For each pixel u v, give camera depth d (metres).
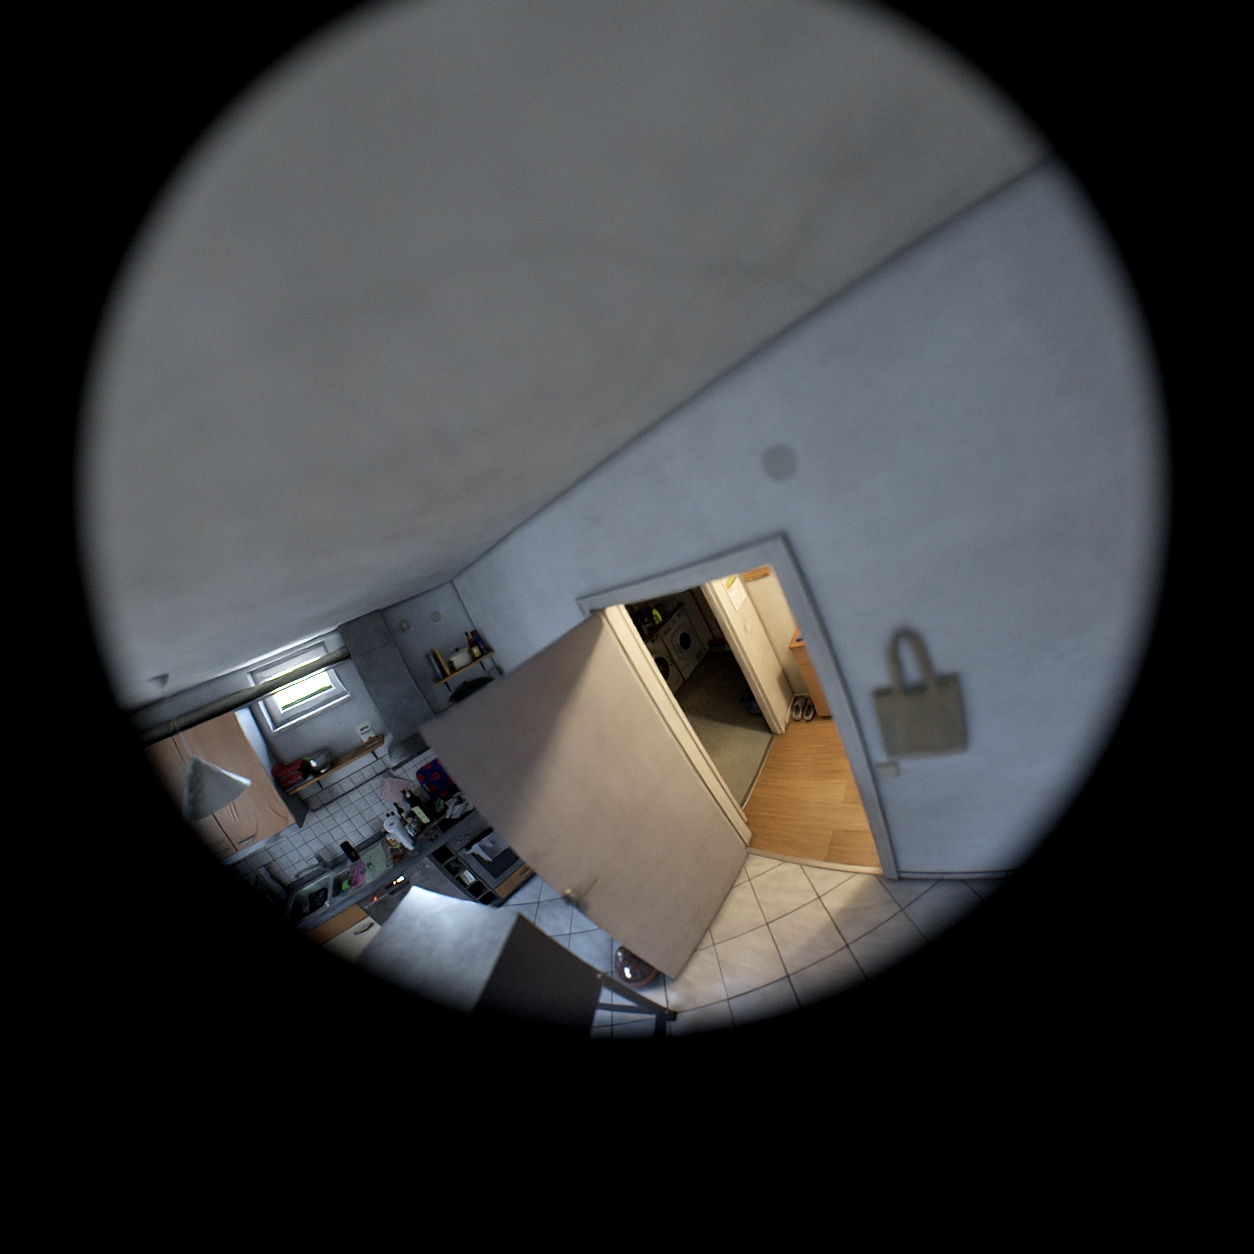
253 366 0.143
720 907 0.900
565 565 1.465
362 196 0.106
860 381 0.606
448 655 2.410
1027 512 0.402
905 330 0.511
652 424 0.975
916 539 0.590
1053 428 0.337
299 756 1.242
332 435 0.269
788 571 0.807
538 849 0.721
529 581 1.730
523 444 0.609
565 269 0.250
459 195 0.140
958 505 0.513
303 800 1.085
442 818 1.465
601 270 0.271
